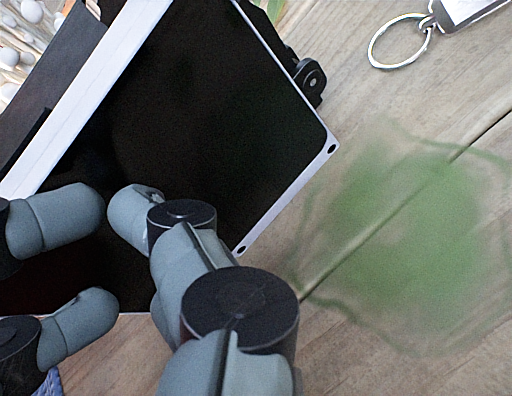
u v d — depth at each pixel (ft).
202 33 0.322
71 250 0.397
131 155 0.361
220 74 0.361
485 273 0.428
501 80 0.488
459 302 0.433
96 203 0.290
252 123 0.435
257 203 0.561
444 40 0.549
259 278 0.169
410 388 0.437
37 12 0.754
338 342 0.500
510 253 0.423
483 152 0.469
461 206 0.463
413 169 0.515
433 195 0.487
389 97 0.572
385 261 0.496
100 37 0.428
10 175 0.362
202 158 0.422
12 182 0.354
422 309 0.454
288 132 0.489
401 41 0.591
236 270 0.175
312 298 0.539
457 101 0.509
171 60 0.321
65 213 0.268
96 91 0.311
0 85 0.781
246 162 0.477
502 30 0.510
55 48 0.502
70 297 0.446
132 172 0.376
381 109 0.573
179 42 0.315
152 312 0.340
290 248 0.589
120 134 0.339
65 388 0.807
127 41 0.306
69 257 0.402
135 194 0.278
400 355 0.453
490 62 0.503
